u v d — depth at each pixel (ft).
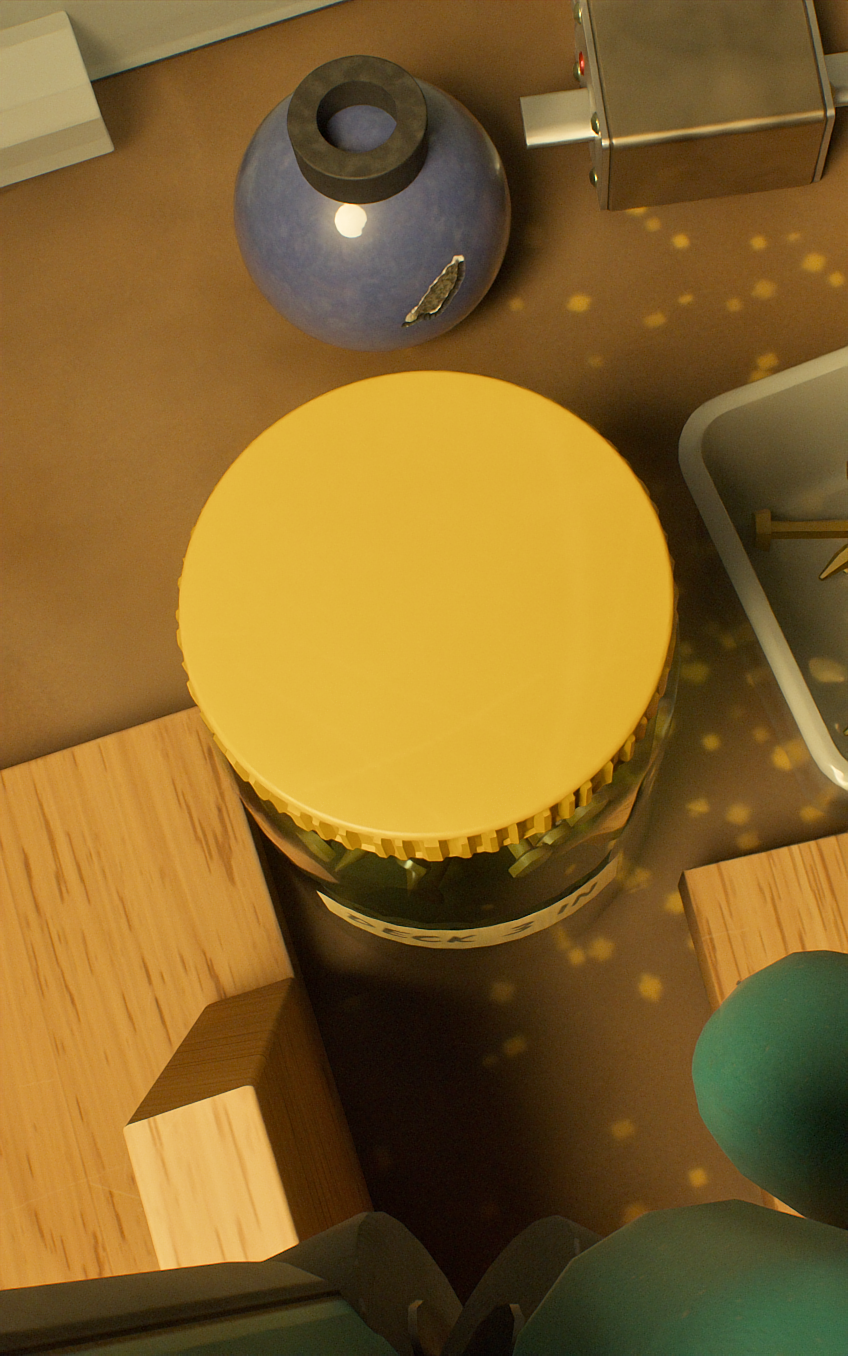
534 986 1.318
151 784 1.312
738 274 1.457
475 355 1.454
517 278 1.469
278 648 0.966
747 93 1.391
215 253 1.493
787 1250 0.300
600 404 1.435
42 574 1.428
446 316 1.354
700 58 1.402
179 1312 0.315
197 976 1.273
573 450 0.985
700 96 1.393
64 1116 1.254
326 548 0.979
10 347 1.483
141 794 1.311
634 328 1.451
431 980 1.324
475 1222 1.277
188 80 1.538
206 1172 0.868
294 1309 0.355
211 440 1.449
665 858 1.336
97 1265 1.226
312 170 1.260
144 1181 0.869
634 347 1.446
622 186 1.441
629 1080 1.296
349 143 1.288
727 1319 0.288
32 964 1.283
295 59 1.537
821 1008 0.616
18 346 1.482
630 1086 1.295
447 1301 0.428
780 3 1.410
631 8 1.418
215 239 1.497
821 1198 0.599
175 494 1.439
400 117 1.261
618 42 1.410
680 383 1.436
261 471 0.993
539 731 0.944
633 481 0.978
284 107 1.330
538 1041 1.307
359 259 1.299
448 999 1.320
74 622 1.416
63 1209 1.237
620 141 1.389
